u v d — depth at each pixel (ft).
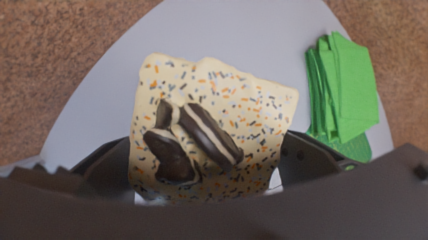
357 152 1.500
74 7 0.487
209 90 0.197
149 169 0.209
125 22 0.935
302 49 1.288
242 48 1.190
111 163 0.176
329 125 1.086
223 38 1.161
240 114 0.218
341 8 1.212
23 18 0.270
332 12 1.356
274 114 0.222
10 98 0.413
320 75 1.136
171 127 0.203
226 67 0.200
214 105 0.204
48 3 0.339
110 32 0.887
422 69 0.724
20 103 0.504
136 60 1.062
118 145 0.206
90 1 0.545
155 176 0.205
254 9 1.192
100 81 1.021
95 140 1.035
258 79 0.211
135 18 0.989
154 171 0.209
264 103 0.218
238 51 1.186
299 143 0.219
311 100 1.294
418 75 0.810
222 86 0.202
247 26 1.188
